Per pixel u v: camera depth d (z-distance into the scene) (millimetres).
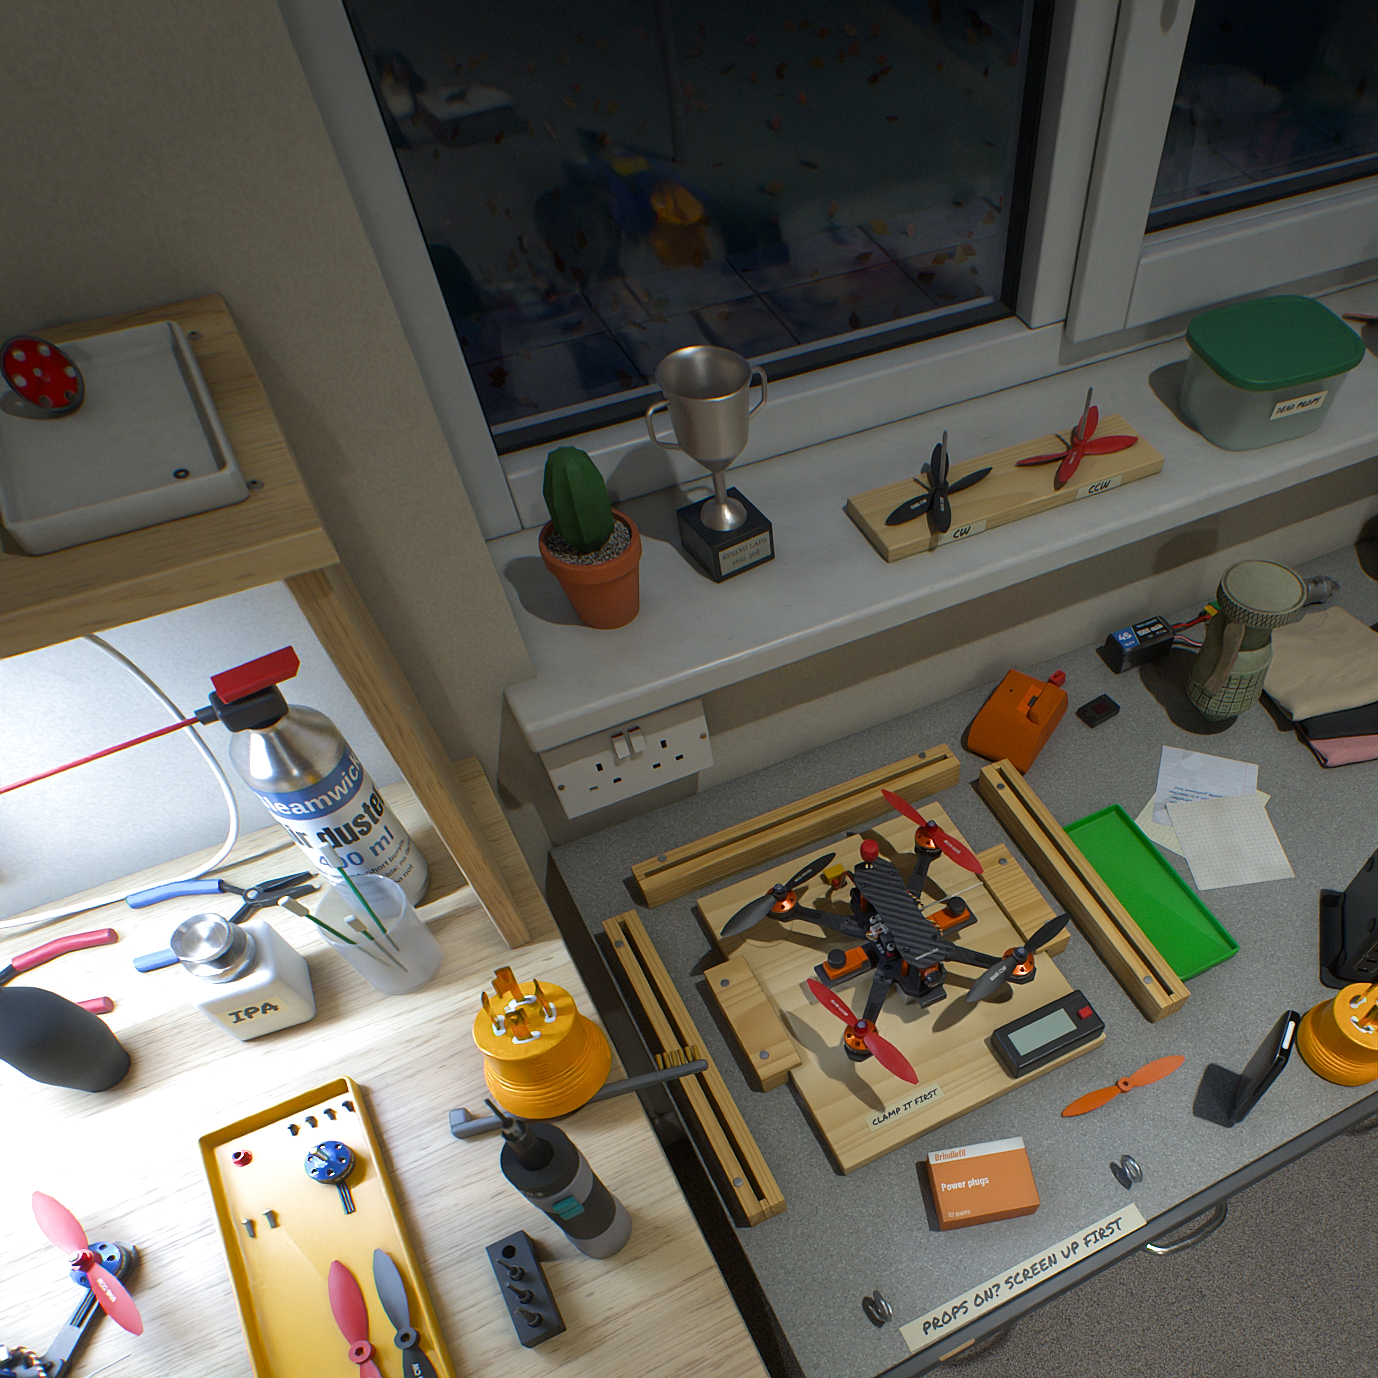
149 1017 680
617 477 849
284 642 652
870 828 957
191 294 490
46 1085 654
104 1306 567
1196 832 968
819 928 878
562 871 919
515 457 815
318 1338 583
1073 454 884
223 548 406
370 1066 670
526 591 814
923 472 907
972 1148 778
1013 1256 768
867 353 900
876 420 928
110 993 687
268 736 579
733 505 805
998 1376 1452
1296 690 1027
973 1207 756
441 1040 681
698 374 739
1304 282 1046
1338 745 1011
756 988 837
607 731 814
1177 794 990
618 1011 1221
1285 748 1027
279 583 620
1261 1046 773
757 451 894
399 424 582
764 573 835
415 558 649
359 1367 577
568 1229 558
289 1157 634
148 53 421
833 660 914
